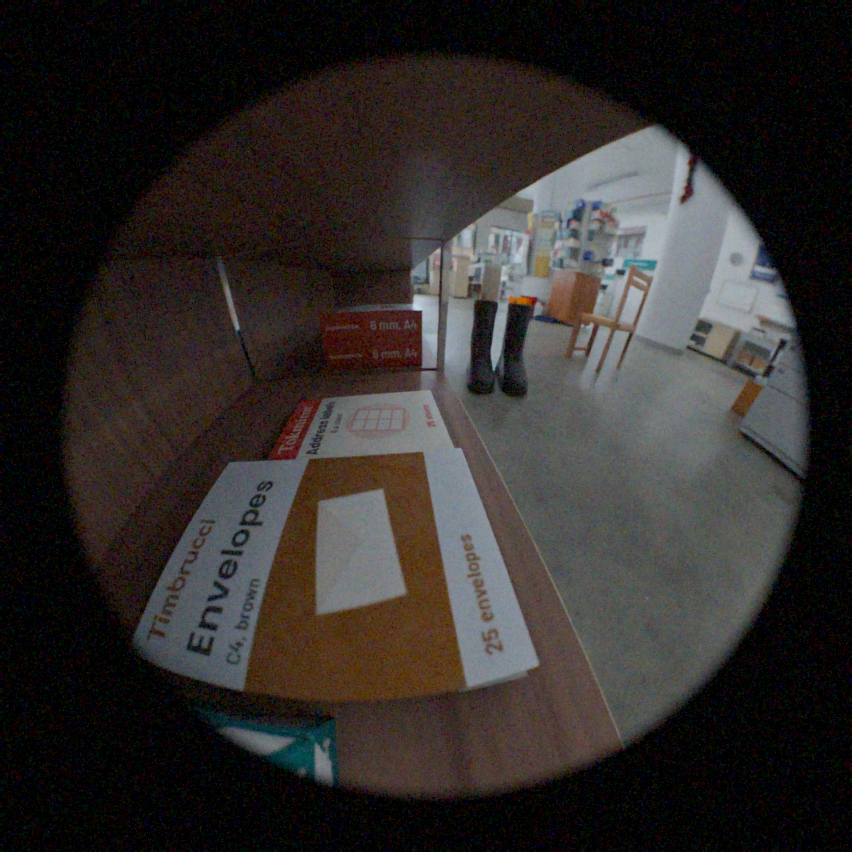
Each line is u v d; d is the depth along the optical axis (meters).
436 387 0.569
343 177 0.155
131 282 0.179
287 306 0.784
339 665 0.101
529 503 0.425
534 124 0.077
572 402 0.817
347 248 0.551
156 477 0.252
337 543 0.175
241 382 0.525
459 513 0.208
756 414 0.572
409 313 0.598
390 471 0.251
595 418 0.721
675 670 0.146
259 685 0.079
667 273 2.114
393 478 0.242
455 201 0.230
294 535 0.176
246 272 0.497
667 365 1.696
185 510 0.222
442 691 0.093
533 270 3.425
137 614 0.103
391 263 1.021
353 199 0.214
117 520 0.166
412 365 0.695
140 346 0.221
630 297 5.723
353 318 0.576
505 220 7.602
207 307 0.373
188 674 0.067
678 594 0.236
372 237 0.450
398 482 0.238
